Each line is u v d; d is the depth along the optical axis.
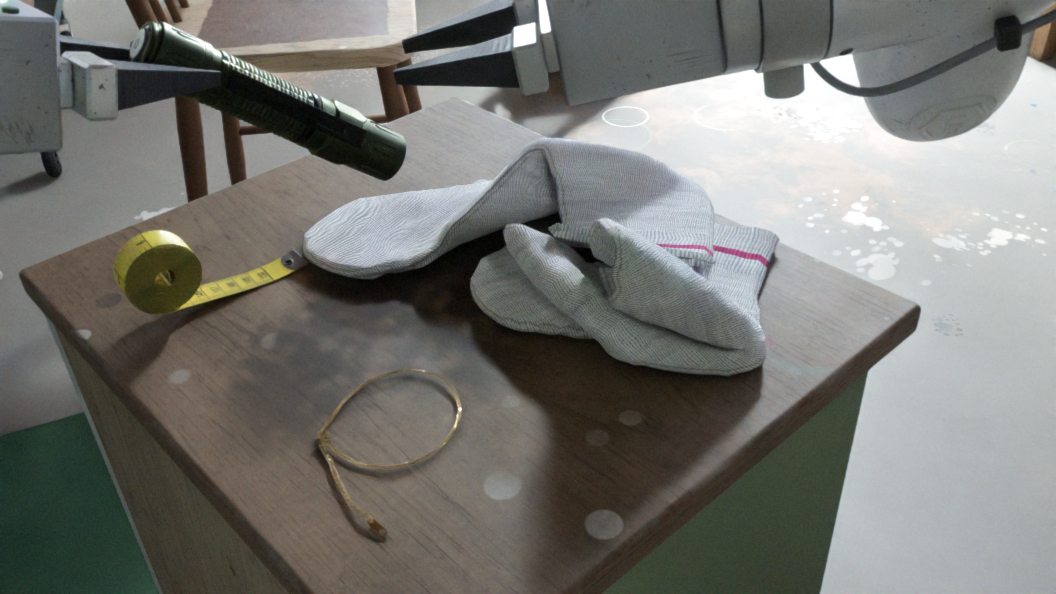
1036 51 2.382
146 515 0.664
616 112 2.245
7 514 1.261
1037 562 1.176
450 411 0.489
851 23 0.402
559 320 0.533
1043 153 2.004
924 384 1.444
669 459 0.456
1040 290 1.622
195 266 0.553
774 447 0.481
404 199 0.641
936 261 1.703
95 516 1.252
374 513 0.436
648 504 0.434
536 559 0.412
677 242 0.577
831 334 0.527
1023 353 1.492
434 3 2.909
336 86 2.433
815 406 0.496
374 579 0.407
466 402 0.494
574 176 0.617
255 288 0.585
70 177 2.093
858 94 0.446
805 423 0.522
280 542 0.425
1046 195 1.868
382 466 0.457
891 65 0.454
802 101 2.253
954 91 0.455
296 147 2.166
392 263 0.581
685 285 0.489
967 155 2.010
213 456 0.470
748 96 2.287
